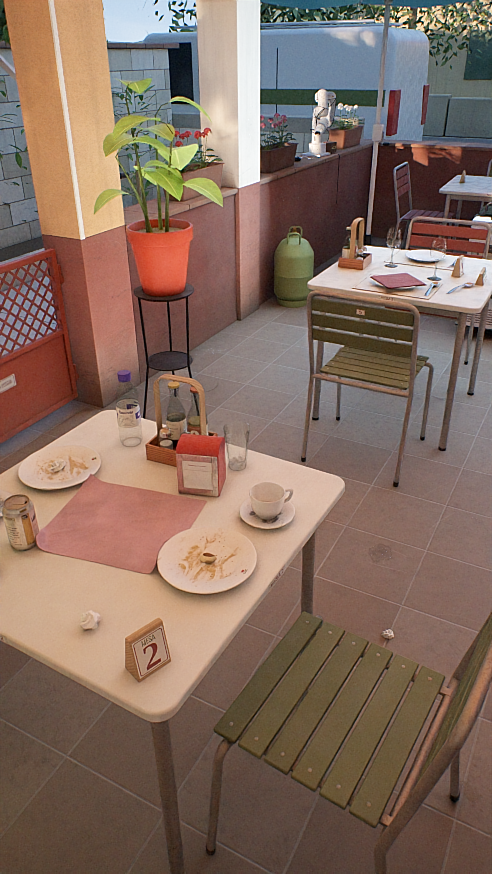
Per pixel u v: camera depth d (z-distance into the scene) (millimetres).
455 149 6101
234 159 4184
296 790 1705
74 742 1832
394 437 3267
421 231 3798
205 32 3905
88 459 1703
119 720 1891
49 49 2720
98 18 2879
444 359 4090
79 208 3039
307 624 1611
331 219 5920
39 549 1418
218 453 1522
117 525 1486
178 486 1578
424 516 2707
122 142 2811
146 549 1412
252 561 1345
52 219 3132
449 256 3405
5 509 1362
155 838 1604
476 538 2581
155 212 3626
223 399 3648
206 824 1632
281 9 9256
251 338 4429
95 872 1539
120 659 1157
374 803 1225
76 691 1979
